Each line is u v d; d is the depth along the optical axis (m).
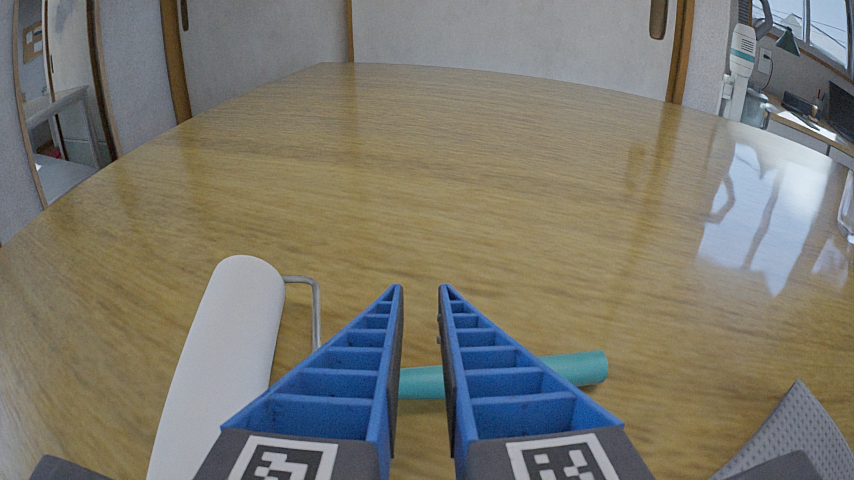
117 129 1.196
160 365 0.236
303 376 0.102
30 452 0.140
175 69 1.369
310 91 0.797
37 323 0.246
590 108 0.714
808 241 0.357
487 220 0.389
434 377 0.211
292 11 1.127
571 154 0.525
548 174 0.473
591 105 0.733
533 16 0.889
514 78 0.886
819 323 0.246
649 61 0.839
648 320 0.276
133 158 0.552
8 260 0.318
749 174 0.510
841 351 0.210
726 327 0.262
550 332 0.272
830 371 0.198
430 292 0.307
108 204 0.427
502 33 0.939
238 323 0.208
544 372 0.102
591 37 0.865
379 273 0.325
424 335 0.272
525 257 0.342
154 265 0.327
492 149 0.531
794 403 0.169
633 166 0.502
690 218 0.396
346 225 0.382
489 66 0.997
